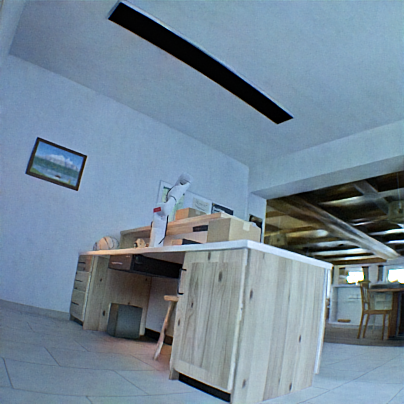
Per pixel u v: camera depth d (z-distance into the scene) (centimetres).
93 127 350.4
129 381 132.1
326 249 1087.0
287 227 864.7
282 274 143.4
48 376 109.6
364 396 119.2
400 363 188.5
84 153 338.6
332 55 254.2
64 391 97.8
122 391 115.2
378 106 308.7
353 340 377.2
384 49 228.3
